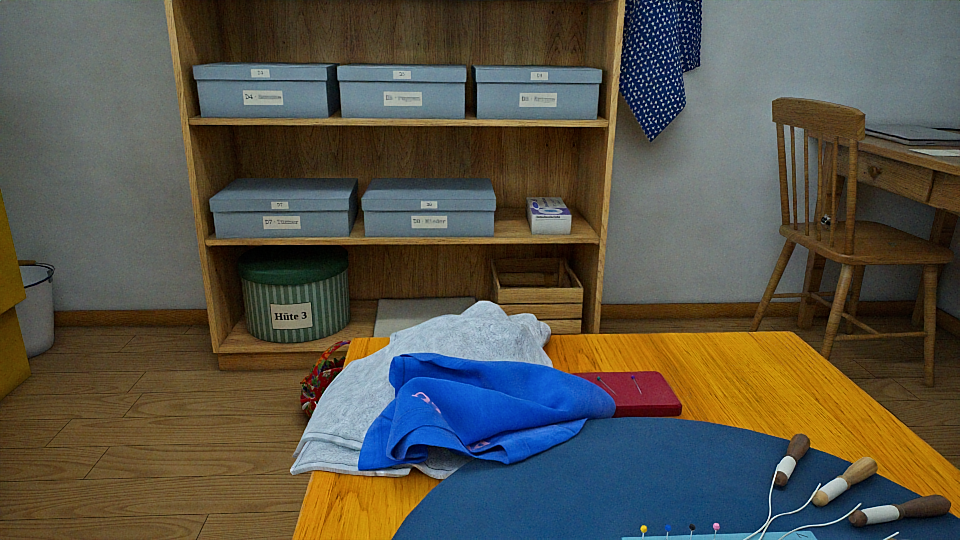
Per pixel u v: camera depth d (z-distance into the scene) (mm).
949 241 2417
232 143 2232
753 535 386
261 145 2258
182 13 1808
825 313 2625
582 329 2247
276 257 2175
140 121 2230
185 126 1845
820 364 730
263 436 1790
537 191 2373
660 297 2572
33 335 2189
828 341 2006
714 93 2317
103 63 2161
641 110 2173
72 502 1528
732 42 2262
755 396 662
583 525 403
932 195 1824
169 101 2214
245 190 2048
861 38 2285
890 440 591
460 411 549
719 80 2303
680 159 2390
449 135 2286
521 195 2374
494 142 2304
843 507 432
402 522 453
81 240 2354
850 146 1803
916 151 1864
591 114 1936
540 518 419
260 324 2112
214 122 1850
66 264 2381
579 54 2221
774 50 2280
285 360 2140
